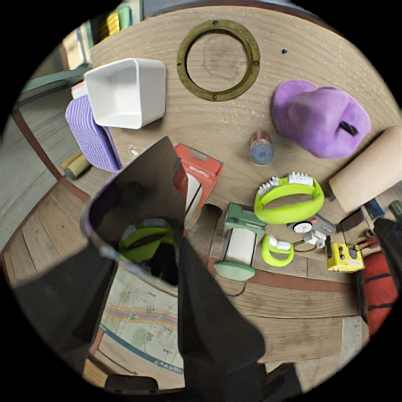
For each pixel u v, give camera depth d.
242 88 0.127
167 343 0.221
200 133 0.212
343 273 0.362
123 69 0.124
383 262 0.161
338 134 0.055
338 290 0.310
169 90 0.157
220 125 0.188
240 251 0.247
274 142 0.176
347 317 0.214
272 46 0.069
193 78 0.135
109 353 0.153
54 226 0.375
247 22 0.054
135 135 0.254
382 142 0.057
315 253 0.381
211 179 0.209
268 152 0.140
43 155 0.397
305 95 0.063
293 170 0.197
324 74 0.066
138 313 0.268
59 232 0.366
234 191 0.296
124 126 0.162
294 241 0.366
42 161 0.402
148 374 0.139
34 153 0.327
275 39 0.061
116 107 0.192
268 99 0.128
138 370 0.141
